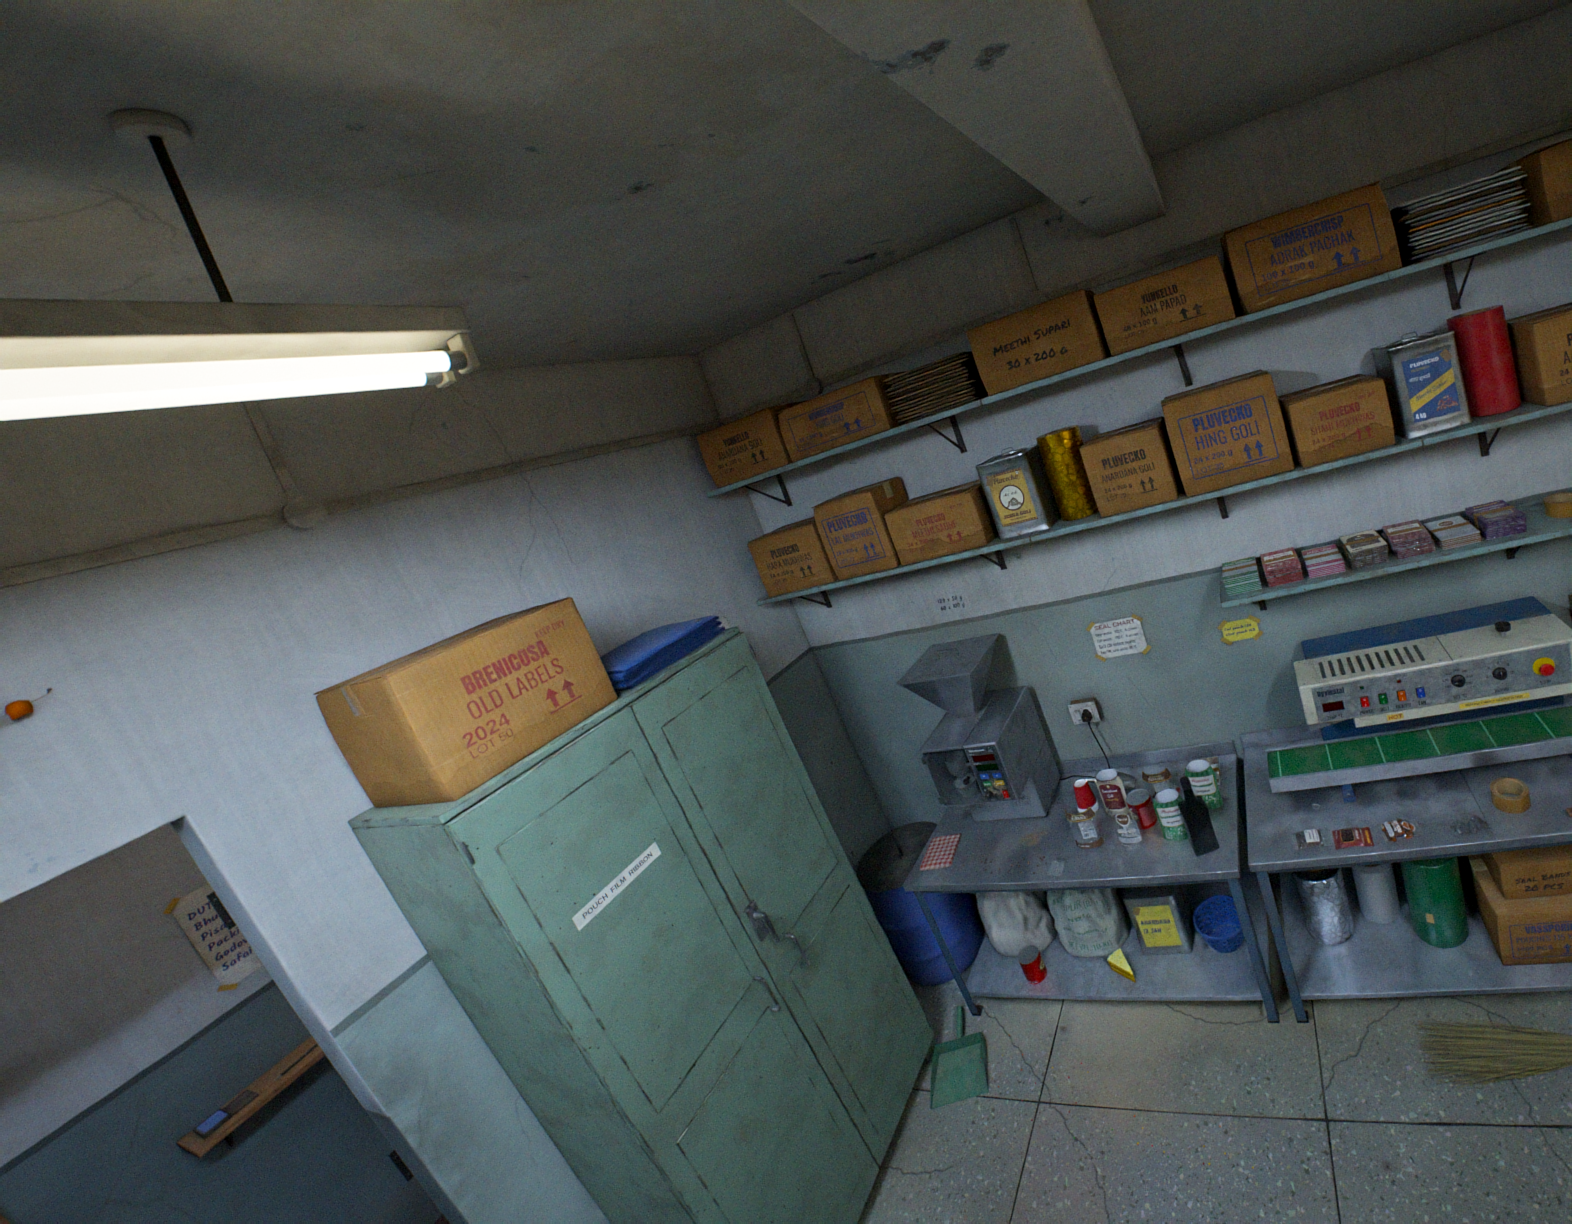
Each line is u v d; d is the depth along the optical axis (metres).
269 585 1.235
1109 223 1.874
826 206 1.508
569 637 1.480
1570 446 1.858
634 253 1.370
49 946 1.456
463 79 0.691
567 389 2.010
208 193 0.702
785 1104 1.612
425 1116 1.233
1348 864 1.780
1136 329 1.836
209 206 0.723
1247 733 2.371
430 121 0.736
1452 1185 1.458
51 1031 1.423
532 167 0.913
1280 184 1.890
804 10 0.542
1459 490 1.976
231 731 1.131
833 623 2.755
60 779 0.931
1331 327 1.958
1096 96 0.936
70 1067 1.433
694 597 2.304
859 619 2.711
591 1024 1.252
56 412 0.504
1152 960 2.250
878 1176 1.880
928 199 1.707
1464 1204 1.416
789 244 1.684
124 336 0.508
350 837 1.255
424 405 1.598
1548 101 1.653
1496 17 1.543
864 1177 1.777
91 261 0.730
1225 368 2.074
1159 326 1.816
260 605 1.215
